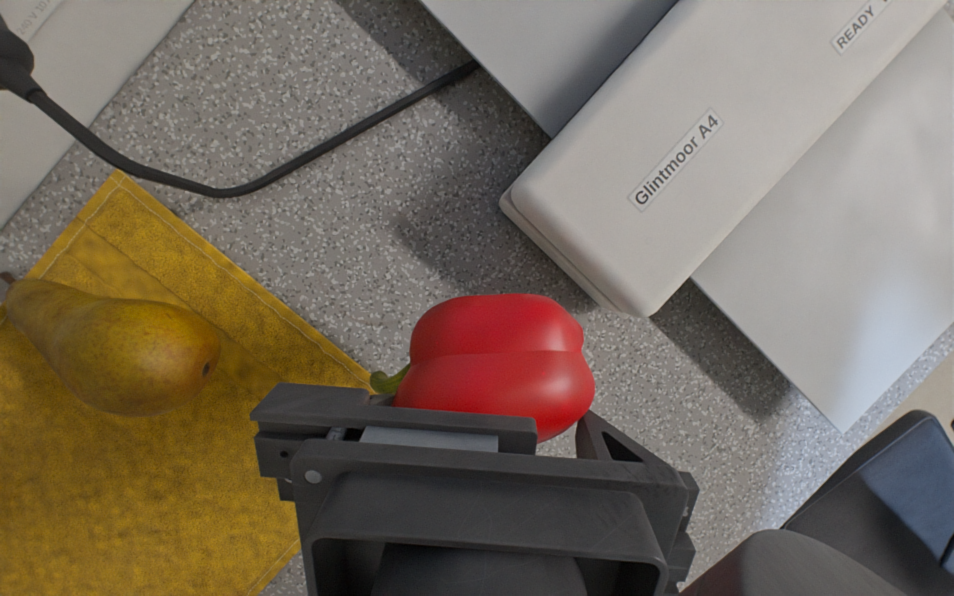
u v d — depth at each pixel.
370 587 0.124
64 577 0.306
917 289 0.304
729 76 0.231
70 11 0.220
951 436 1.444
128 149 0.274
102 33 0.241
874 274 0.299
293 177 0.286
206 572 0.315
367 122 0.279
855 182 0.288
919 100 0.284
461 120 0.292
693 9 0.225
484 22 0.255
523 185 0.232
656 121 0.230
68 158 0.272
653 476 0.107
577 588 0.096
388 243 0.299
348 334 0.305
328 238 0.294
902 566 0.927
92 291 0.281
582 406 0.165
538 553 0.090
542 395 0.153
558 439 0.332
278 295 0.296
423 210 0.298
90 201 0.273
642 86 0.227
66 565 0.305
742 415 0.345
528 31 0.258
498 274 0.309
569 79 0.264
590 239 0.236
